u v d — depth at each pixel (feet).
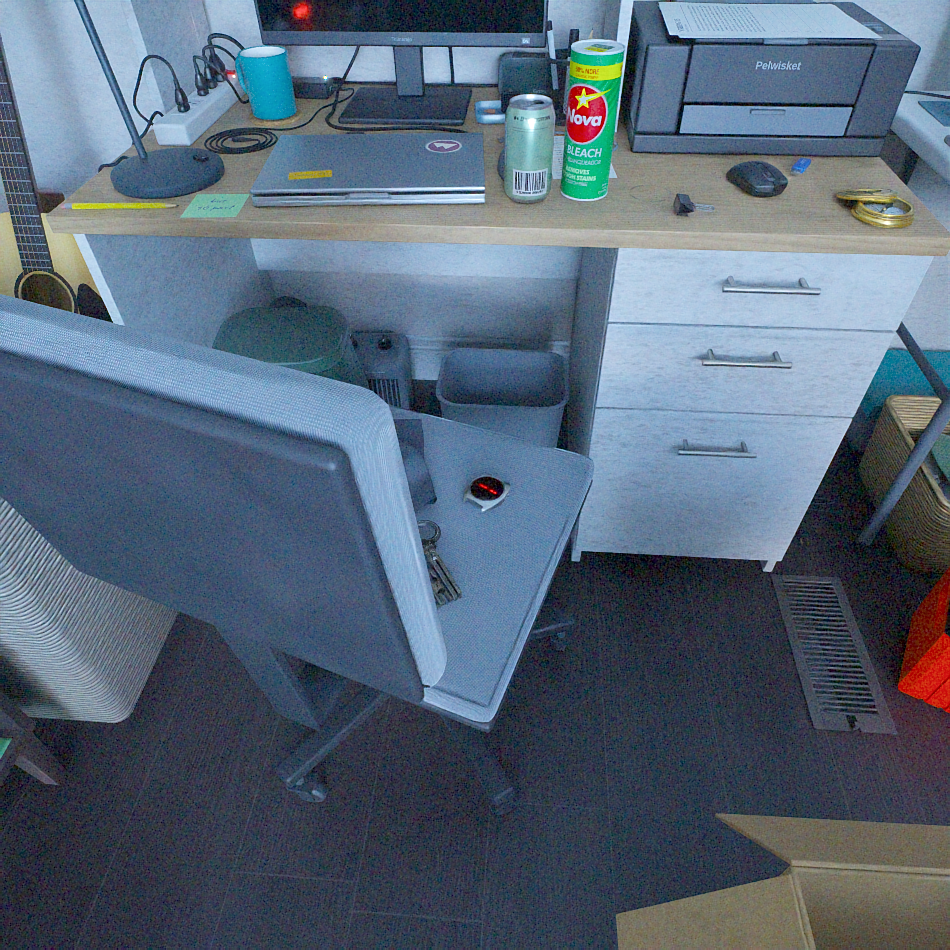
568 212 2.978
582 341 4.541
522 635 2.579
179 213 3.003
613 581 4.527
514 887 3.253
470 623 2.591
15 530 2.862
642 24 3.386
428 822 3.464
